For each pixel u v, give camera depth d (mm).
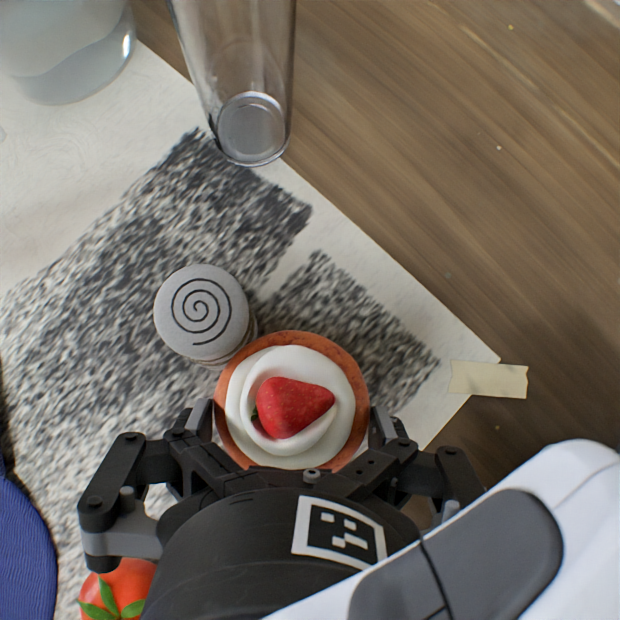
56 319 305
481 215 321
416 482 206
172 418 295
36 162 325
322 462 234
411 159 328
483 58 345
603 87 292
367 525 123
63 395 297
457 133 332
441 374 301
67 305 307
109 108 333
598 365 304
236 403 238
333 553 107
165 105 333
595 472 58
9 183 323
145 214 318
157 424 294
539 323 309
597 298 312
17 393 296
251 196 321
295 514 119
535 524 58
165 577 112
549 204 324
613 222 322
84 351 302
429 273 314
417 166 327
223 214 319
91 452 291
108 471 177
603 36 263
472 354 304
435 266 315
